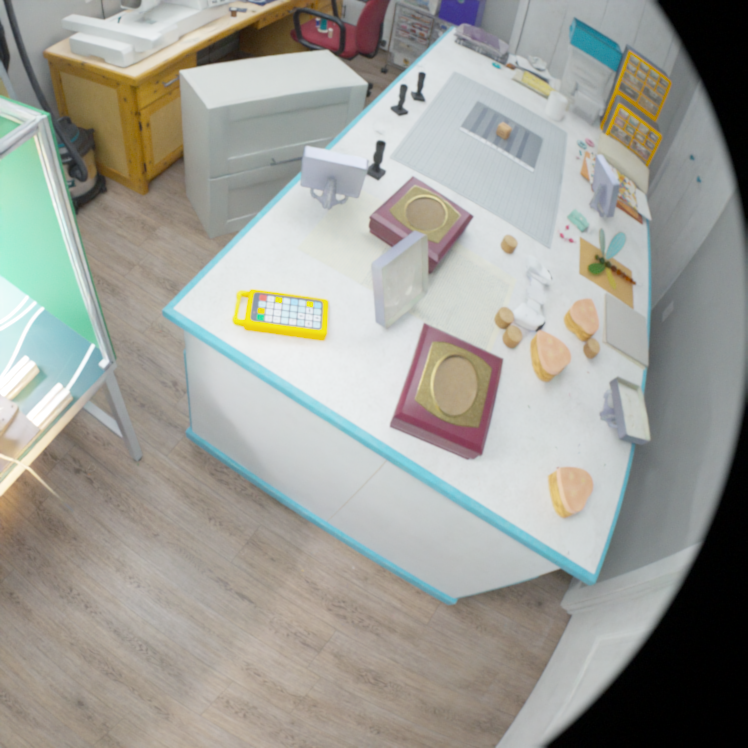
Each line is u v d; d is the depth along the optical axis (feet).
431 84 5.984
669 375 4.862
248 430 4.817
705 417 3.403
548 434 3.179
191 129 7.302
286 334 3.760
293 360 3.674
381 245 4.276
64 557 5.543
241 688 4.564
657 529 3.407
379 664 4.584
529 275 4.003
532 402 3.348
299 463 4.585
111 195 8.996
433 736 3.837
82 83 7.767
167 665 4.764
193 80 6.691
